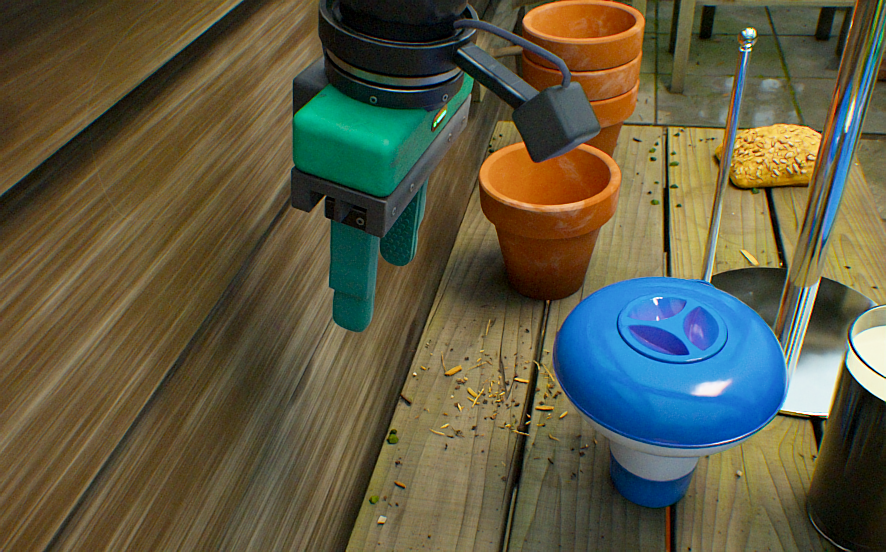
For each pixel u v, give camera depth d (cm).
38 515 28.1
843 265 66.2
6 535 26.8
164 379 37.3
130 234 33.1
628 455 46.1
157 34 32.8
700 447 39.1
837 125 48.4
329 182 34.1
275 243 48.1
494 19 103.8
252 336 45.4
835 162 49.7
